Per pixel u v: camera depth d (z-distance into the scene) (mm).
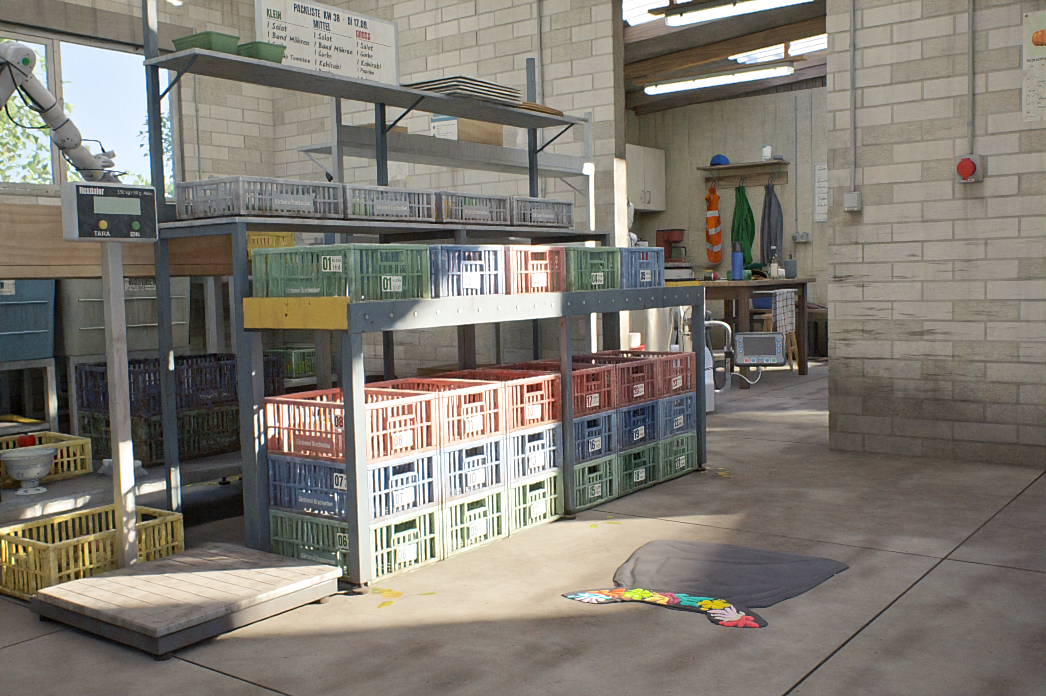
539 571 2848
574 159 5025
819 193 9357
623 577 2751
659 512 3509
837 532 3184
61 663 2243
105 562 2723
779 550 2998
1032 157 4056
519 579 2778
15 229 2834
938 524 3250
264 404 2907
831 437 4627
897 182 4376
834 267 4565
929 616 2402
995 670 2074
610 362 4043
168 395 3133
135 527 2730
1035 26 4012
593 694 2006
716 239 9839
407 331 6148
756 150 9704
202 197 3013
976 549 2953
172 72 6175
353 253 2649
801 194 9472
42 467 3020
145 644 2245
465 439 3025
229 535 3344
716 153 9951
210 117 6349
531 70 4572
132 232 2681
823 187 9331
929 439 4372
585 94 5277
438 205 3608
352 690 2056
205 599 2393
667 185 10295
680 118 10156
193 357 3988
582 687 2042
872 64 4401
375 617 2496
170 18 6110
